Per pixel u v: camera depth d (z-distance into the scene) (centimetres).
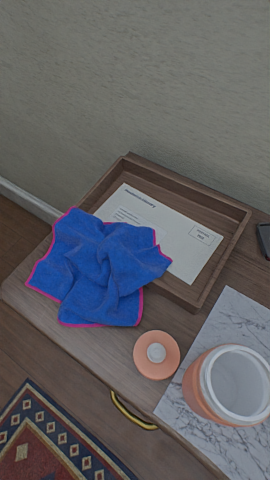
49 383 111.2
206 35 37.6
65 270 47.0
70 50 53.3
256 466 33.7
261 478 33.3
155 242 48.2
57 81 62.3
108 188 55.4
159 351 36.1
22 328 122.6
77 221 47.6
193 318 42.5
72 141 77.7
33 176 116.0
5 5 55.7
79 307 41.7
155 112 52.8
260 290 44.2
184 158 57.4
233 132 46.3
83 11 45.9
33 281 46.6
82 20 47.1
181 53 41.3
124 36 44.6
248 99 40.7
